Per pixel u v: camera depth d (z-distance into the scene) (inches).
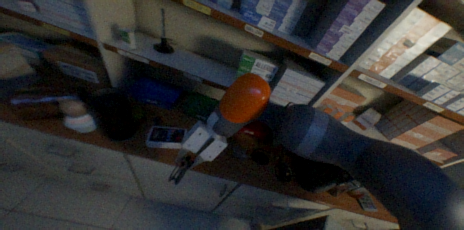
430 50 20.96
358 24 15.80
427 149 27.92
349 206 27.24
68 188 40.50
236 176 24.03
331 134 12.12
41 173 36.15
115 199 42.13
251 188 26.33
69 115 18.75
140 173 27.83
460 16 16.33
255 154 25.91
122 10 21.29
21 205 35.66
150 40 24.64
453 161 28.12
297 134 12.77
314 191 24.93
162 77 31.90
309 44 20.27
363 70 19.91
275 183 25.50
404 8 13.92
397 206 10.32
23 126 19.61
